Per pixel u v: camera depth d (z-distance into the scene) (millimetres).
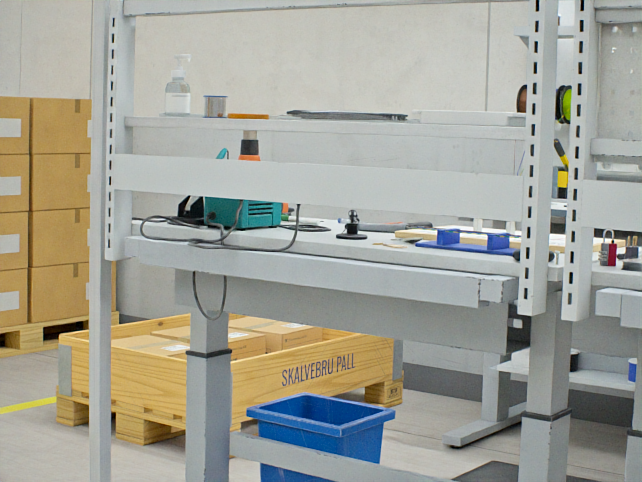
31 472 3765
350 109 5282
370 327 2548
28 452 3993
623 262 2185
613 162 2120
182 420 4017
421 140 5071
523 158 4698
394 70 5131
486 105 4873
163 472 3835
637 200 2037
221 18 5701
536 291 2183
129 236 2865
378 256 2446
